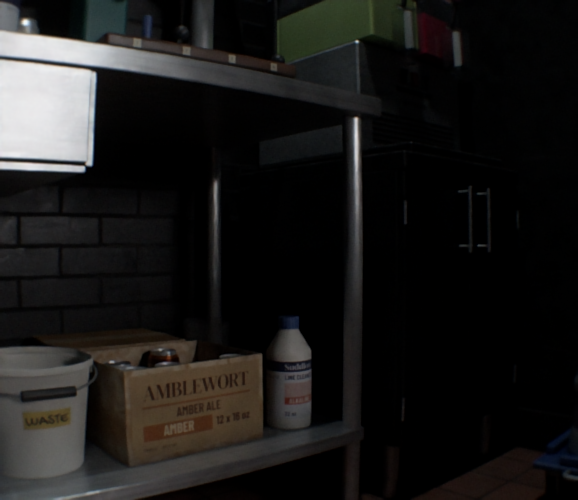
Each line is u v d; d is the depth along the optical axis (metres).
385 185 1.337
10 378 0.875
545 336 1.639
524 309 1.695
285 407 1.238
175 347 1.319
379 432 1.352
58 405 0.918
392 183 1.321
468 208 1.403
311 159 1.578
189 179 1.671
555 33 1.577
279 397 1.242
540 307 1.653
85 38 1.248
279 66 1.102
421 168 1.328
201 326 1.698
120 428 1.014
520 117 1.690
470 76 1.821
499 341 1.558
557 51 1.578
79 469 0.970
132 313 1.564
